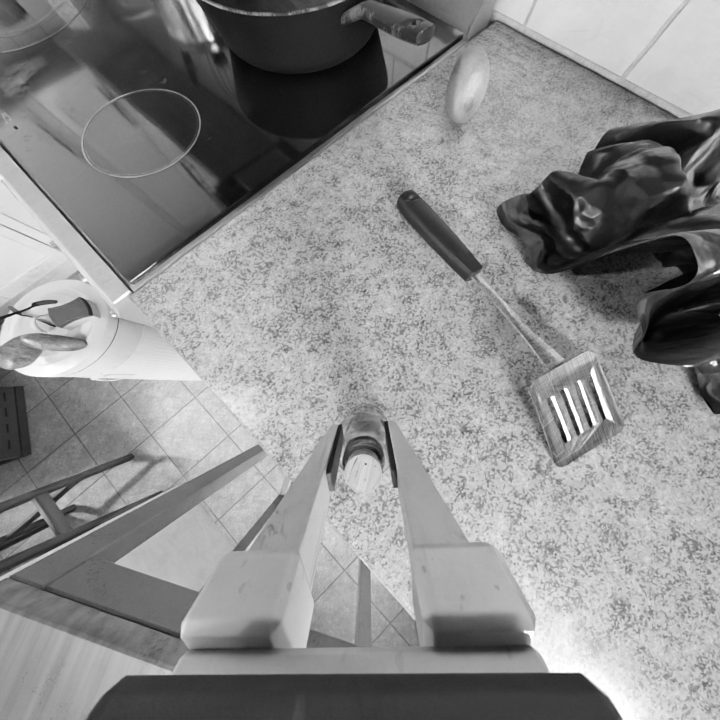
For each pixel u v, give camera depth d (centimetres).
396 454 7.2
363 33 22.9
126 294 20.1
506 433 16.7
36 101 24.6
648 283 18.7
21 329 53.3
